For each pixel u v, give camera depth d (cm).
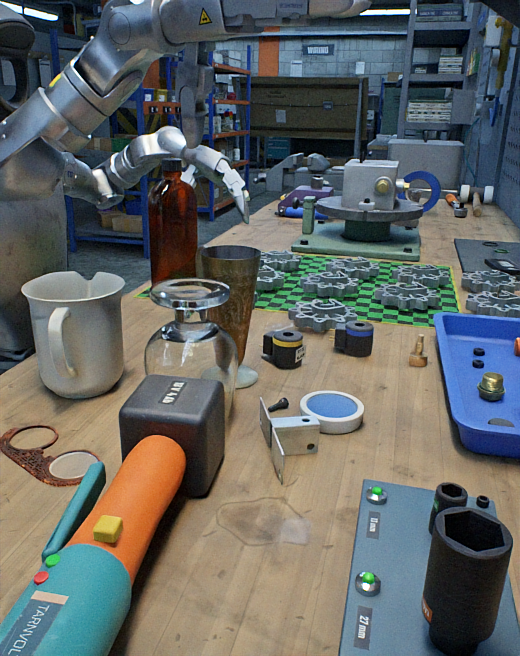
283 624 34.7
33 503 44.8
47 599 28.6
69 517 36.7
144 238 468.4
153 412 43.7
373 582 35.3
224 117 1138.9
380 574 36.8
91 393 60.6
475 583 28.5
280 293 96.2
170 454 42.1
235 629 34.3
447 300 94.2
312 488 47.2
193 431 43.1
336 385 64.9
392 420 57.8
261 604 36.1
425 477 48.9
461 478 48.9
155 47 52.2
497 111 207.0
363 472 49.4
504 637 32.5
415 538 39.9
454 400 54.6
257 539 41.5
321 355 72.7
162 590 37.0
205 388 47.1
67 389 59.3
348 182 123.7
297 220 159.9
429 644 32.0
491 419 55.1
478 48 327.0
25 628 27.1
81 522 38.1
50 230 85.7
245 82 848.3
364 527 40.9
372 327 71.8
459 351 73.7
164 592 36.8
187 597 36.5
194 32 48.7
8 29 74.0
